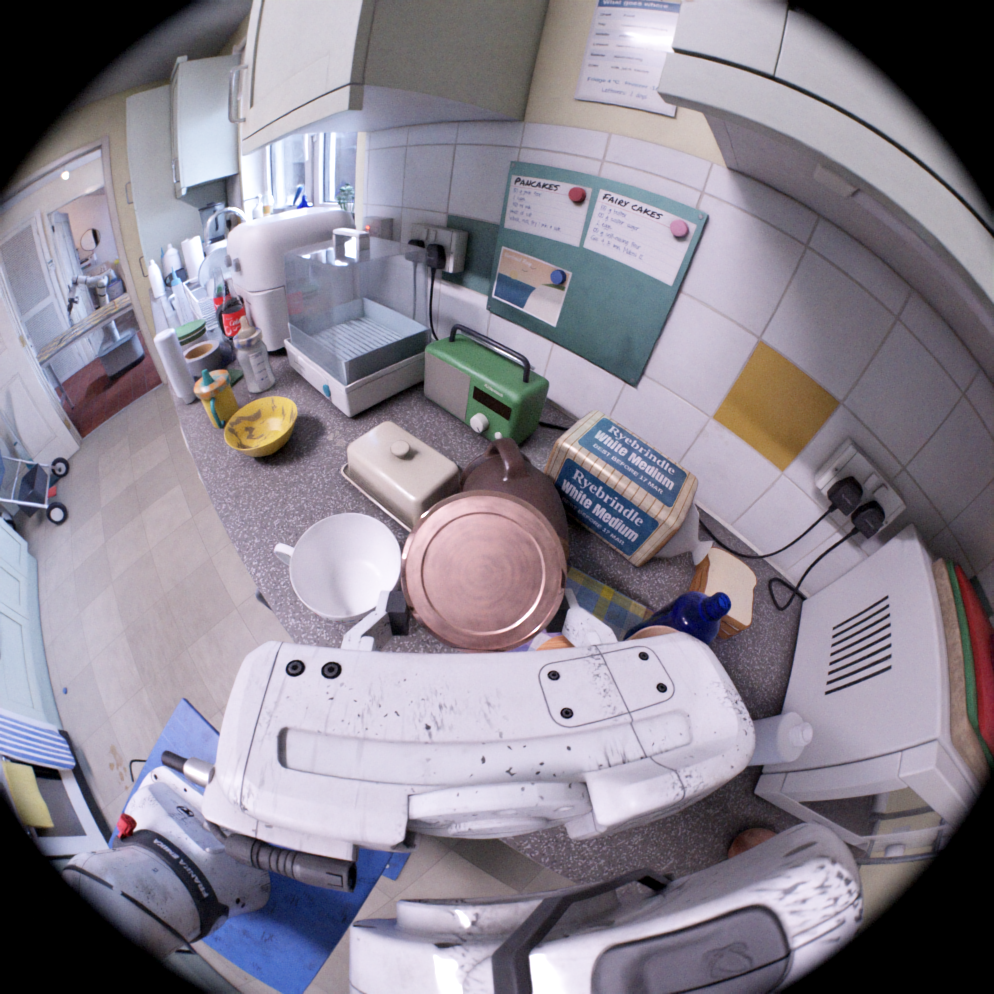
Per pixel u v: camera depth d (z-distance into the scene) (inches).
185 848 4.53
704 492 21.16
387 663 4.53
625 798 2.56
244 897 4.63
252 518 16.17
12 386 23.95
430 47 6.45
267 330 23.23
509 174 16.15
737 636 15.77
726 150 7.09
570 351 22.47
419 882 24.24
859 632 10.04
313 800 2.49
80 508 43.64
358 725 3.56
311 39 4.82
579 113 11.29
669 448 21.43
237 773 2.48
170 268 39.72
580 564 17.66
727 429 17.81
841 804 5.57
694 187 10.92
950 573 5.98
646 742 3.52
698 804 9.82
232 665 37.94
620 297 17.53
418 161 19.02
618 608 16.15
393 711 3.83
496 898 2.30
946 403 6.30
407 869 25.34
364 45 5.03
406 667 4.50
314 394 23.23
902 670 5.93
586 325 20.16
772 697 13.31
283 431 19.98
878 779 3.76
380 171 21.49
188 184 29.06
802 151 2.58
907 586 7.96
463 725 3.75
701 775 2.60
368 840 2.28
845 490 11.97
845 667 9.67
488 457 16.23
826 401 12.34
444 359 20.54
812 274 9.56
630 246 15.14
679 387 18.63
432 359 21.15
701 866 7.51
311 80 6.73
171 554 45.50
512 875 26.28
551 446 23.08
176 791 7.56
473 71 8.71
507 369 20.13
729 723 3.30
